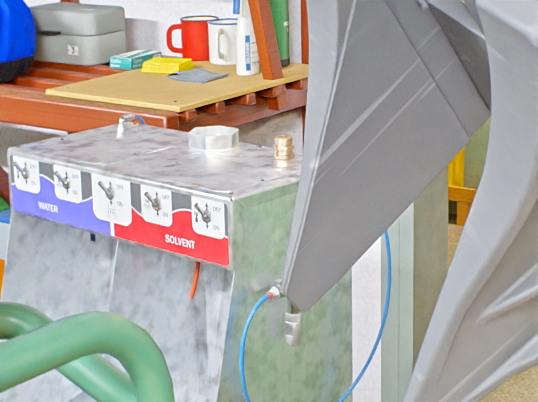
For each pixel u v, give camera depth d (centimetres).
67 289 211.9
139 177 181.0
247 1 275.0
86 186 188.5
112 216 186.0
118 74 282.6
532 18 27.8
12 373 75.9
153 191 179.3
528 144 29.9
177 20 312.3
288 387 183.6
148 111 249.4
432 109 39.0
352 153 38.0
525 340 35.1
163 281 195.1
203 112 261.0
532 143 29.8
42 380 210.9
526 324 34.7
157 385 86.5
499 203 31.4
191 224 175.6
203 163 187.2
